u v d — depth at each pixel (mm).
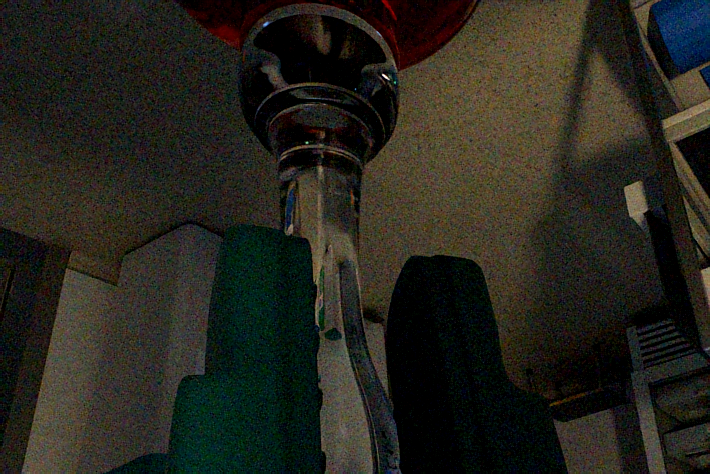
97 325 2058
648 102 1152
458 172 1951
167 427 1694
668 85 1468
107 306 2105
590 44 1591
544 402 89
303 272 87
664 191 1077
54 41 1404
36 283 1955
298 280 85
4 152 1661
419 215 2116
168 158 1751
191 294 1890
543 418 87
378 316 2623
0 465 1715
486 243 2311
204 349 1867
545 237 2324
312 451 71
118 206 1895
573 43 1582
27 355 1852
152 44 1440
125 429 1745
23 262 2047
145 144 1697
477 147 1865
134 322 1912
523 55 1595
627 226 2328
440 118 1747
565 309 2851
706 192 1319
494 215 2168
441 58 1572
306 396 75
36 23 1362
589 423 3580
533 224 2243
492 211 2146
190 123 1653
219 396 69
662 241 1198
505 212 2161
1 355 1908
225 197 1919
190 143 1713
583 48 1599
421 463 87
